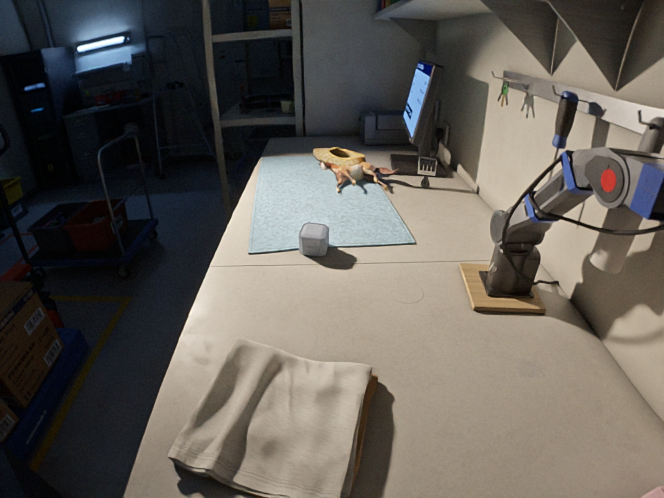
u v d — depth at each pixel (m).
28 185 3.733
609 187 0.307
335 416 0.423
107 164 3.937
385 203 0.990
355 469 0.375
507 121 0.841
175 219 3.012
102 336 1.797
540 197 0.472
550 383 0.463
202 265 2.392
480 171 1.036
